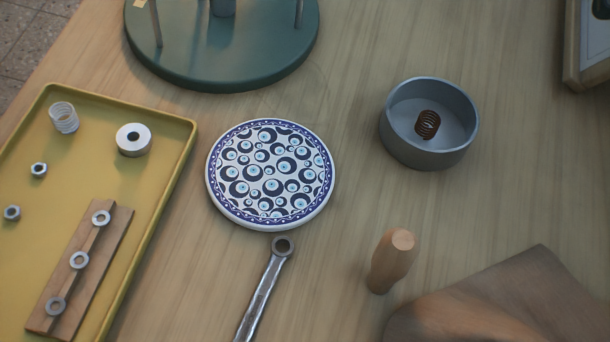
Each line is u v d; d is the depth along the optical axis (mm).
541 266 413
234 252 412
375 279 384
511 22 559
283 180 436
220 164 439
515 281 408
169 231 417
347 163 459
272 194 429
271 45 499
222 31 503
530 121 497
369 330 391
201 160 450
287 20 516
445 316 353
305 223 429
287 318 391
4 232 402
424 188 453
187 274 401
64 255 393
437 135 476
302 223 423
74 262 391
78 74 484
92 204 414
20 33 1621
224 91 483
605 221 451
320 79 502
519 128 492
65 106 444
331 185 437
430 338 348
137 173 435
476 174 464
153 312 385
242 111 478
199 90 483
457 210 445
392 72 513
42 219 409
